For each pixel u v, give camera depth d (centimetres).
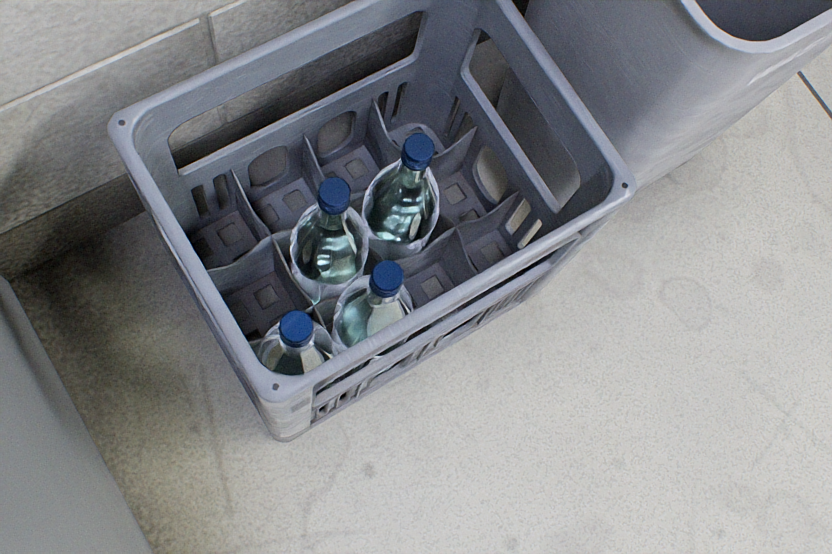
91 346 107.4
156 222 92.2
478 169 120.4
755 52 71.5
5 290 102.8
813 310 120.9
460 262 106.4
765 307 120.1
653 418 113.9
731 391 116.2
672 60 78.4
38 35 71.6
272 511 104.8
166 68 86.4
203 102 83.5
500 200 111.1
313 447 107.5
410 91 110.0
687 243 121.3
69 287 109.0
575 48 92.2
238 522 104.0
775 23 104.2
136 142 78.9
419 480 108.0
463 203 117.1
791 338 119.4
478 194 116.7
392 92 107.1
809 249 123.4
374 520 106.0
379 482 107.3
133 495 103.4
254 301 109.9
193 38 84.4
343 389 91.0
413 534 106.1
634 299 118.0
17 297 107.9
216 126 103.1
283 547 103.9
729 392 116.1
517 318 115.2
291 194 116.0
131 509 102.9
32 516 62.5
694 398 115.3
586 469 110.9
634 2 78.8
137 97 88.1
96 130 89.3
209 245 111.2
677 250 120.8
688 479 112.2
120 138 77.5
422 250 103.6
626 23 81.6
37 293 108.3
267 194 114.0
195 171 95.9
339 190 81.9
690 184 123.8
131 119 78.2
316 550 104.3
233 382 108.4
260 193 112.3
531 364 113.8
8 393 76.0
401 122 118.0
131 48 80.7
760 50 71.5
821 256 123.3
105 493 93.5
